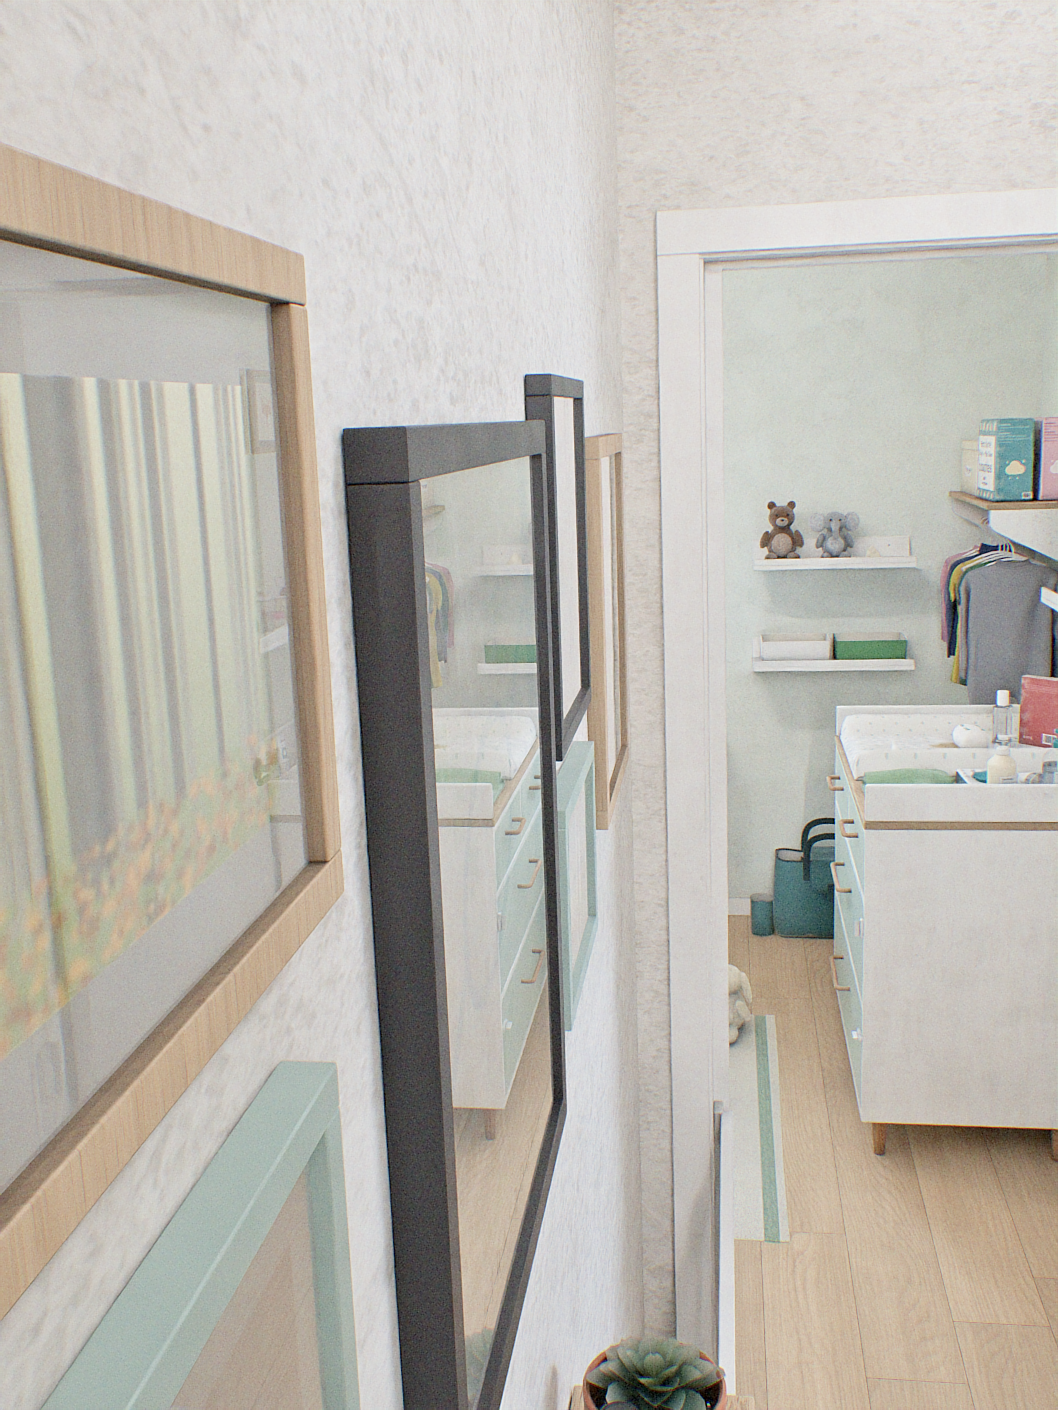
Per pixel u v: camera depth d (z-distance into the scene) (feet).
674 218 6.333
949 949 10.694
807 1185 10.873
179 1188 1.235
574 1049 4.338
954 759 11.642
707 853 6.984
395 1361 2.016
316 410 1.665
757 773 16.400
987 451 13.435
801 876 15.772
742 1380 8.713
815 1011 14.008
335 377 1.747
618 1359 3.730
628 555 6.726
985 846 10.486
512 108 3.224
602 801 4.856
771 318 15.296
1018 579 13.706
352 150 1.836
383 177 2.001
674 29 6.201
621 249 6.431
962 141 6.133
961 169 6.158
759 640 16.022
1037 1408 8.374
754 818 16.521
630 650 6.824
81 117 1.063
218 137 1.350
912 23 6.062
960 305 14.997
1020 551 15.450
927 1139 11.487
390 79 2.048
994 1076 10.859
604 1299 5.276
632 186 6.366
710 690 6.963
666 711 6.823
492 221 2.935
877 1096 11.030
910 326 15.113
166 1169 1.207
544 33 3.810
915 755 11.692
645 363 6.524
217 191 1.346
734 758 16.401
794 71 6.169
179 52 1.255
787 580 15.875
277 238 1.526
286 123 1.560
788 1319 9.280
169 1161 1.213
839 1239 10.151
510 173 3.186
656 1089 7.299
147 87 1.185
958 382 15.165
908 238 6.212
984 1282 9.592
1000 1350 8.898
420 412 2.230
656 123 6.294
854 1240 10.132
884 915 10.709
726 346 15.425
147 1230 1.166
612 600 5.346
